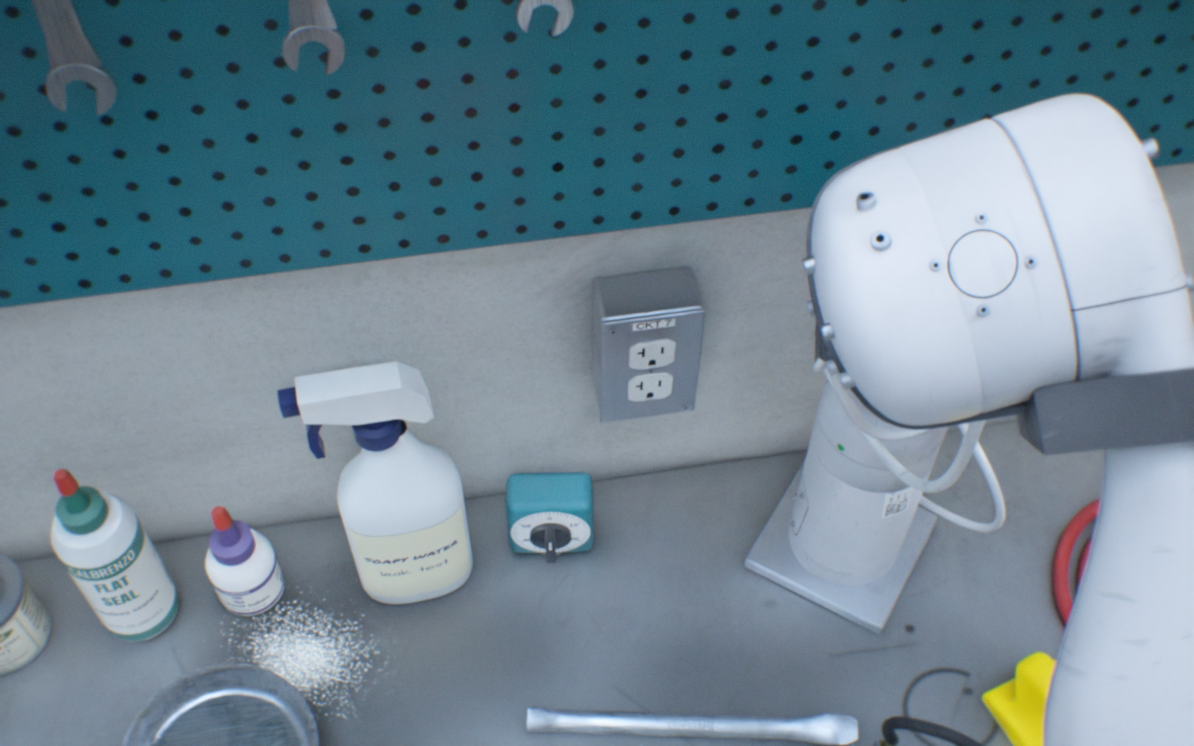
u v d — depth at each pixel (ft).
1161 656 1.300
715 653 3.326
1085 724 1.353
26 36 2.148
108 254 2.581
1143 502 1.312
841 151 2.686
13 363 2.890
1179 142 2.830
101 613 3.222
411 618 3.391
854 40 2.450
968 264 1.236
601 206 2.702
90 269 2.606
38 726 3.213
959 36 2.483
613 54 2.386
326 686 3.277
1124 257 1.217
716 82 2.480
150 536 3.544
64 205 2.459
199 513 3.493
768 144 2.636
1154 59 2.614
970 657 3.313
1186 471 1.271
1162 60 2.620
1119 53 2.585
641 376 3.061
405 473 3.006
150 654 3.331
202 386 3.065
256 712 3.187
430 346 3.084
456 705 3.245
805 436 3.678
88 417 3.088
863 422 2.384
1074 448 1.304
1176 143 2.831
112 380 2.994
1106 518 1.373
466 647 3.340
